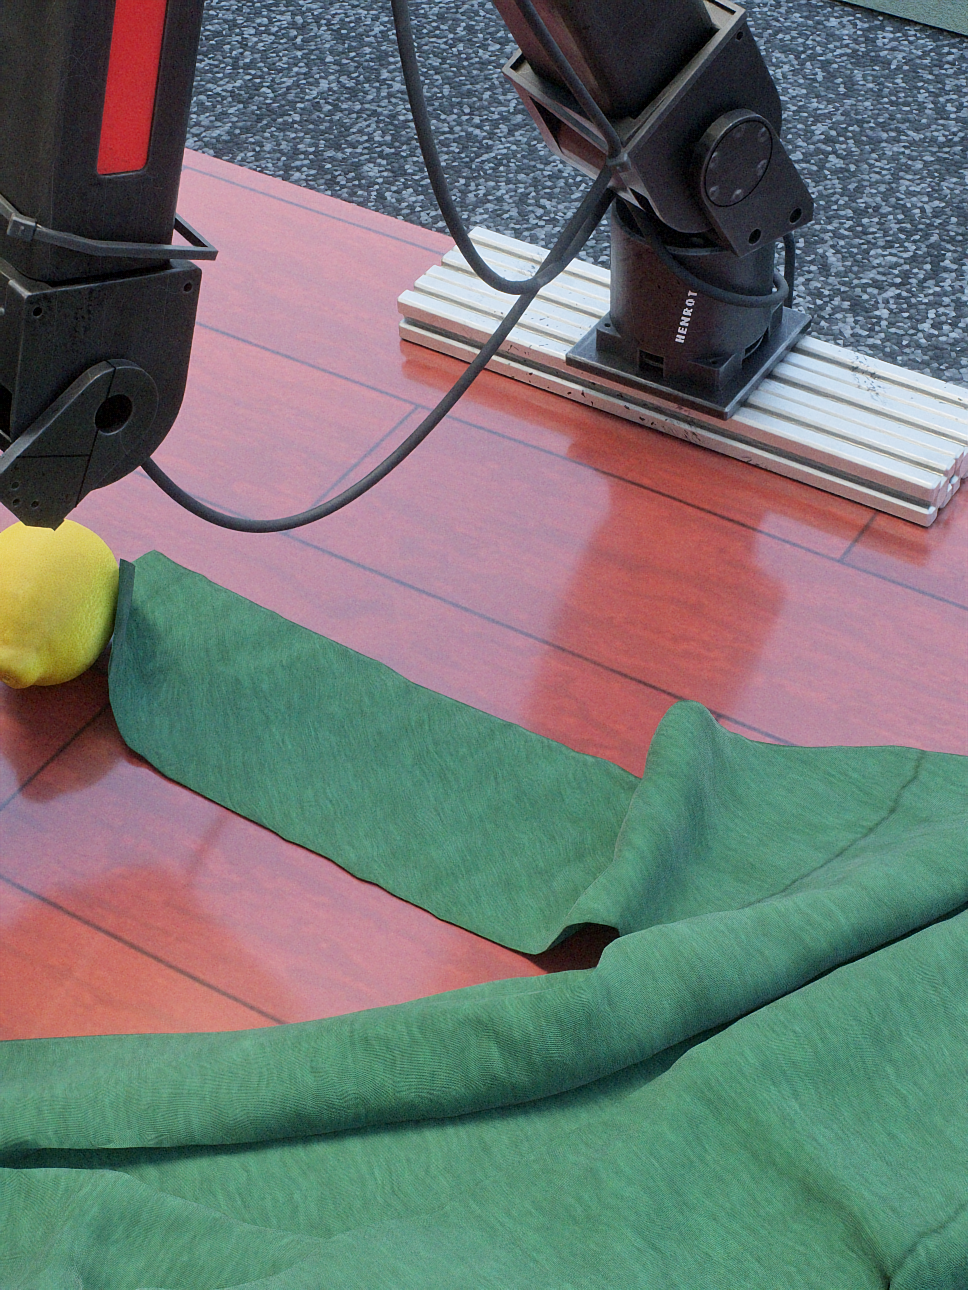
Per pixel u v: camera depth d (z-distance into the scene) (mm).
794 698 830
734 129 824
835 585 871
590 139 810
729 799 789
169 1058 711
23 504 712
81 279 711
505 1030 698
